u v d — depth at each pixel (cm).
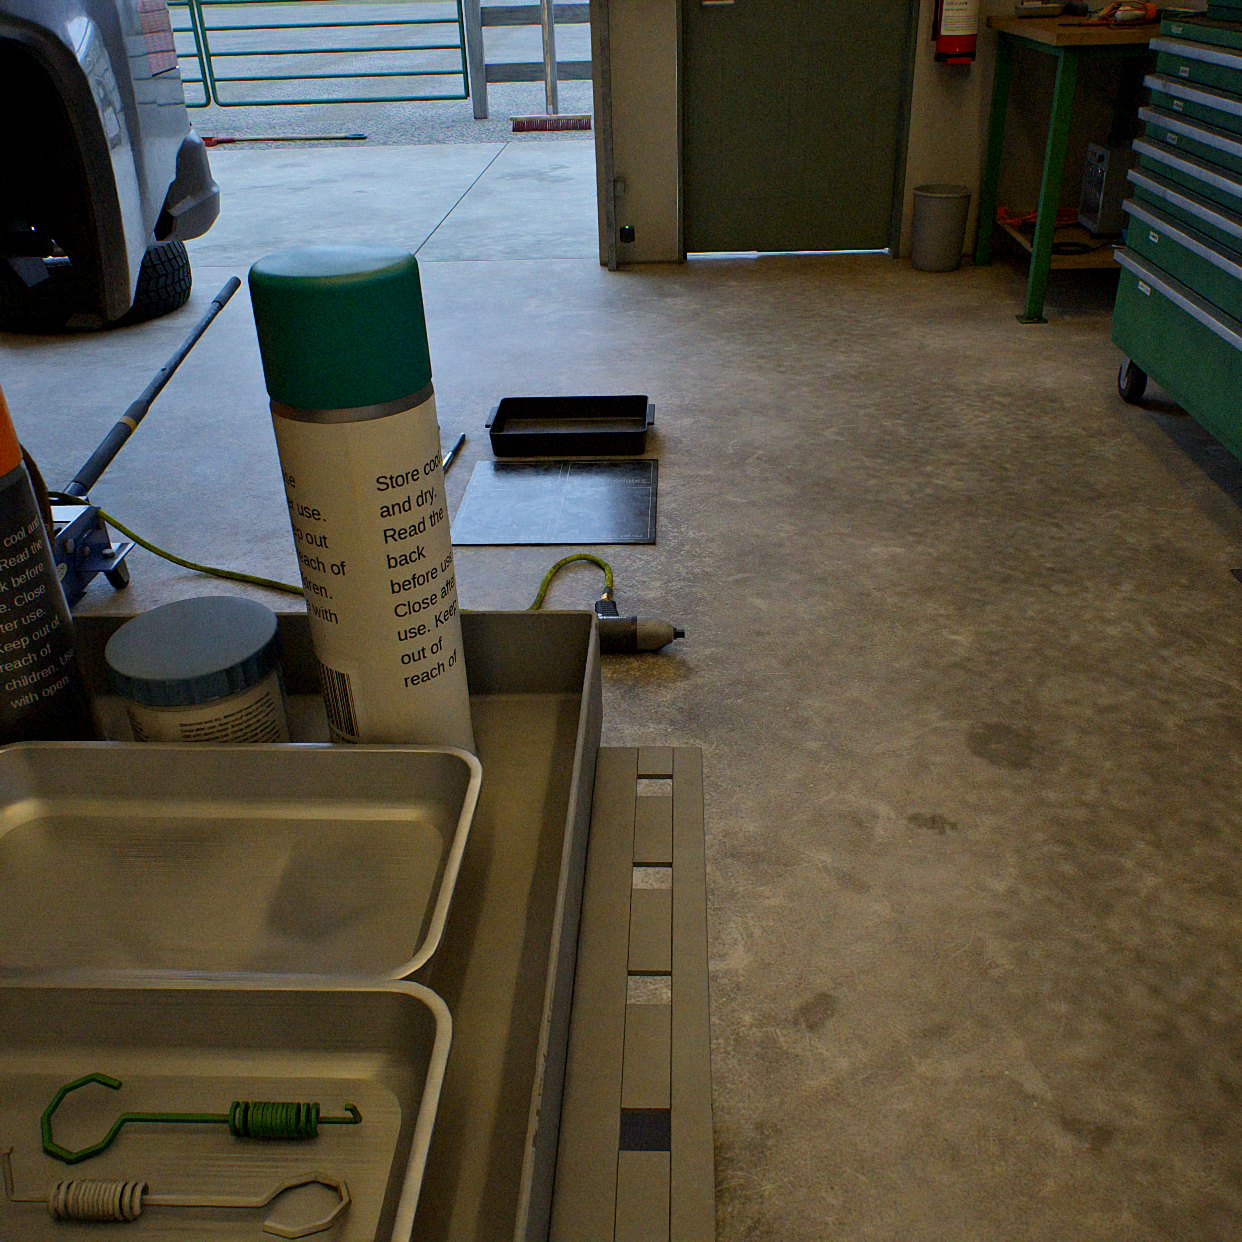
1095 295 437.8
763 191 494.9
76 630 60.4
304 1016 39.5
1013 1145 133.3
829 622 236.0
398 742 52.0
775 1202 128.3
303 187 696.7
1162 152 290.2
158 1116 37.5
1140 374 330.6
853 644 228.4
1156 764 192.8
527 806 53.4
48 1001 39.8
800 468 304.7
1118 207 422.0
